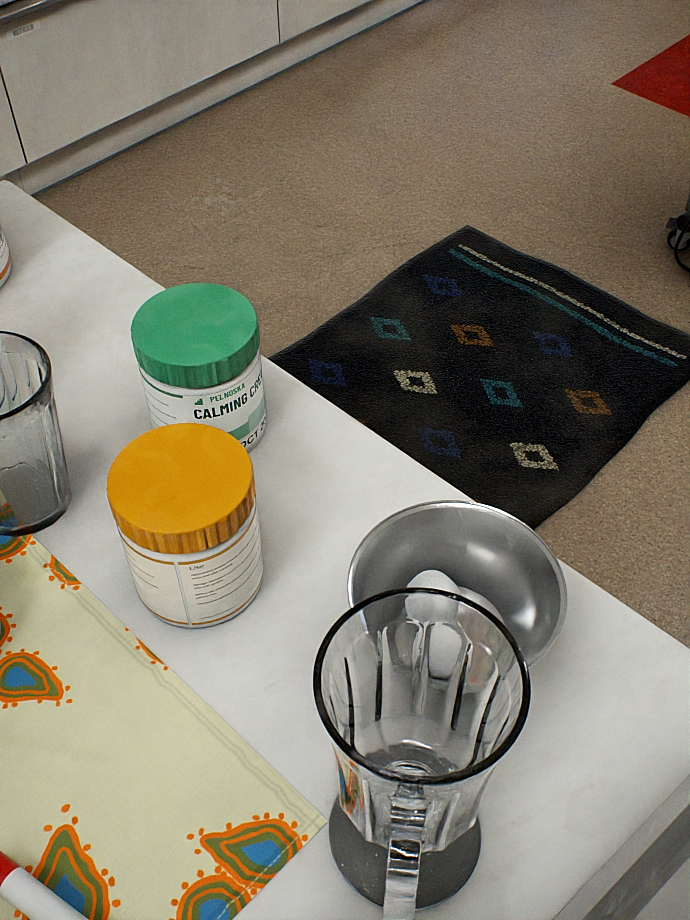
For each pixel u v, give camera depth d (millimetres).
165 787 469
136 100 2197
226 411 571
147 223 2122
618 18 2747
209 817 460
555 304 1926
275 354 1833
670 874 440
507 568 528
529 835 454
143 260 2037
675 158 2275
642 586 1495
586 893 410
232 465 488
